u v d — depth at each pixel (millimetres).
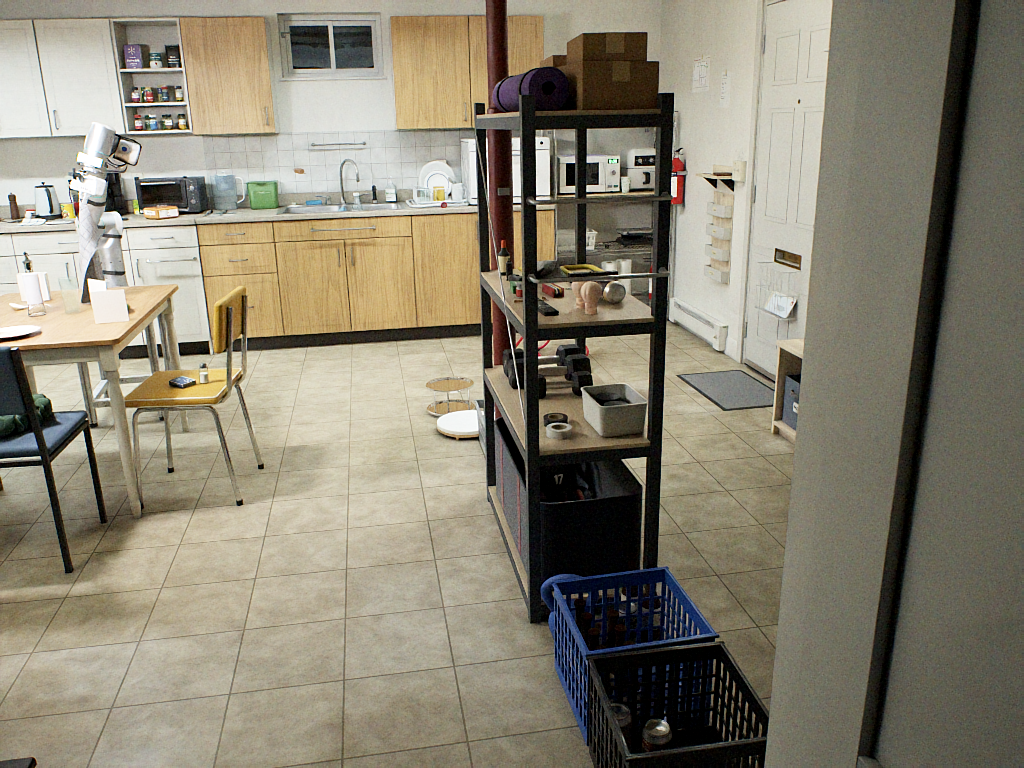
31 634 2500
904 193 603
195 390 3258
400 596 2675
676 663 1948
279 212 5478
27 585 2774
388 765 1965
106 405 4238
